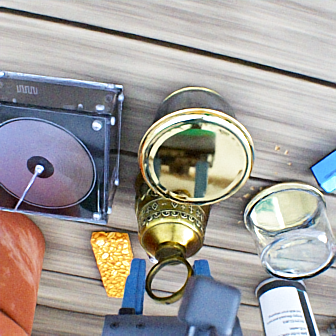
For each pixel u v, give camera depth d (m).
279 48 0.249
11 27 0.251
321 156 0.305
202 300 0.120
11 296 0.291
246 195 0.337
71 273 0.437
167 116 0.219
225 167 0.234
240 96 0.275
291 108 0.278
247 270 0.411
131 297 0.208
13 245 0.330
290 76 0.264
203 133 0.219
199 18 0.239
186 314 0.119
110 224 0.375
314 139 0.294
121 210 0.360
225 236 0.376
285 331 0.357
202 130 0.218
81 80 0.274
